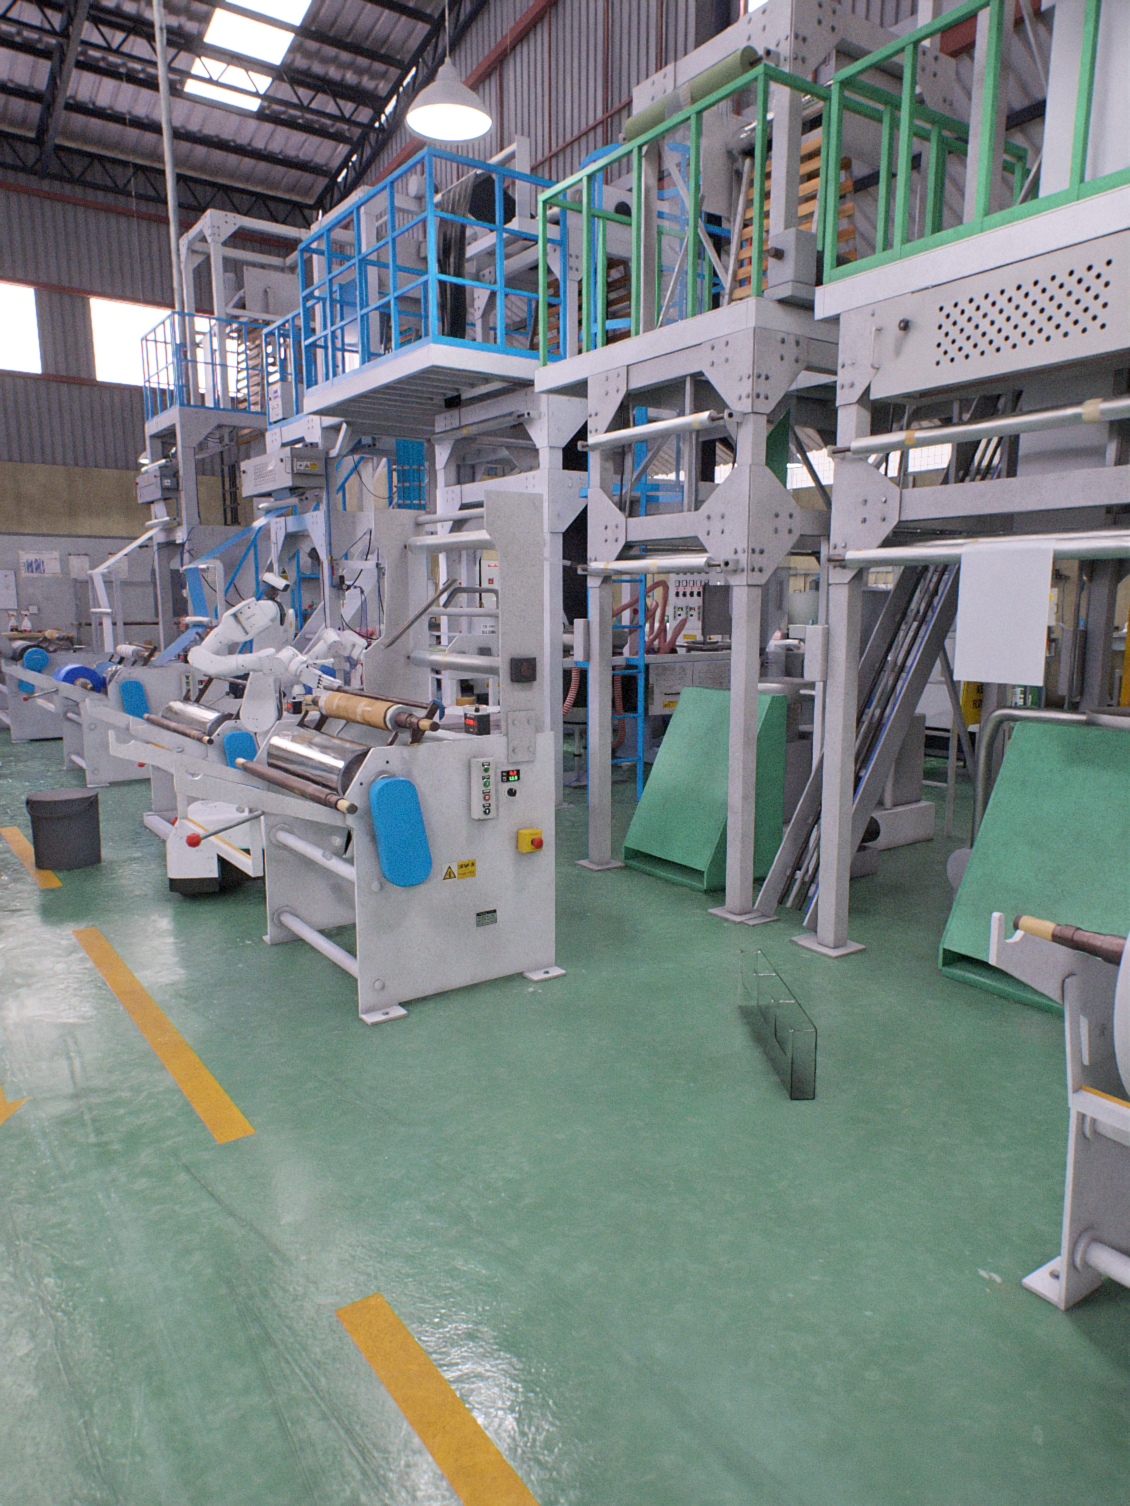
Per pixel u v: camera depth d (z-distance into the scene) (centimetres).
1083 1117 186.4
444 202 654.6
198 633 766.0
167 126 1053.9
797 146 403.9
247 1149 245.5
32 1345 183.3
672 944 387.2
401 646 403.6
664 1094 271.2
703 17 976.2
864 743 530.0
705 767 476.1
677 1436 162.5
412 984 329.5
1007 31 331.5
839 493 356.2
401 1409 167.8
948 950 357.0
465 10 1349.6
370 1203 223.5
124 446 1655.4
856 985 346.8
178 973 359.5
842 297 348.6
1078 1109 178.6
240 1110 263.9
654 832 485.9
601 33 1130.8
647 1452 159.6
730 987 344.8
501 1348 180.9
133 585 1281.5
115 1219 218.9
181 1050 298.7
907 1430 164.0
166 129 1054.1
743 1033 308.8
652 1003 331.3
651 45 1068.3
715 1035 307.3
